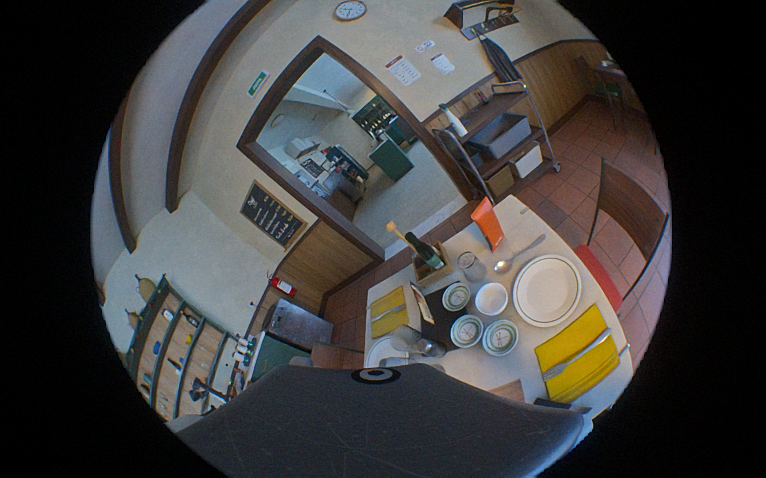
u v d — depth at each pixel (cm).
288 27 72.2
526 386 19.4
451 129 128.2
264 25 58.3
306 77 234.7
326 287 277.2
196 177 156.5
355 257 236.5
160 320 61.5
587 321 16.7
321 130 722.0
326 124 702.3
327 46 94.3
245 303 173.1
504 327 33.7
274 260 243.6
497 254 49.8
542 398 14.0
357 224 422.8
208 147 136.7
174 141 75.3
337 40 91.8
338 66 282.2
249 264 209.3
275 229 208.6
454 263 61.6
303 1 50.4
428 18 74.1
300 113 369.9
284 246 224.0
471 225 66.4
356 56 104.1
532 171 118.0
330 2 58.3
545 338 23.9
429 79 116.9
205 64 42.9
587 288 20.8
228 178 165.0
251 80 103.0
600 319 13.6
